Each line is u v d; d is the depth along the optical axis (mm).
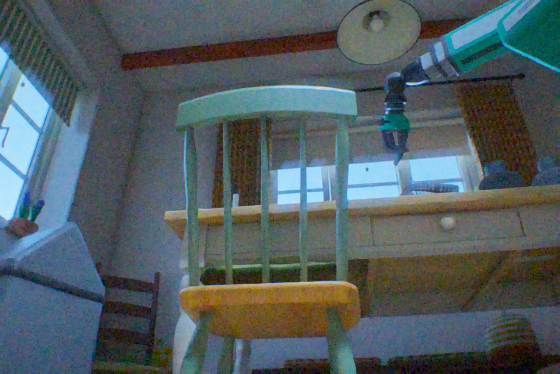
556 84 2851
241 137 2813
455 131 2911
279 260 1231
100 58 2661
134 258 2603
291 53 2982
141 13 2690
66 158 2411
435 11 2694
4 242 1746
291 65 3077
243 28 2799
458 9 2679
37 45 2235
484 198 1162
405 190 1296
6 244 1756
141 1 2615
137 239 2665
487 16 1228
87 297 1476
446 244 1165
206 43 2901
